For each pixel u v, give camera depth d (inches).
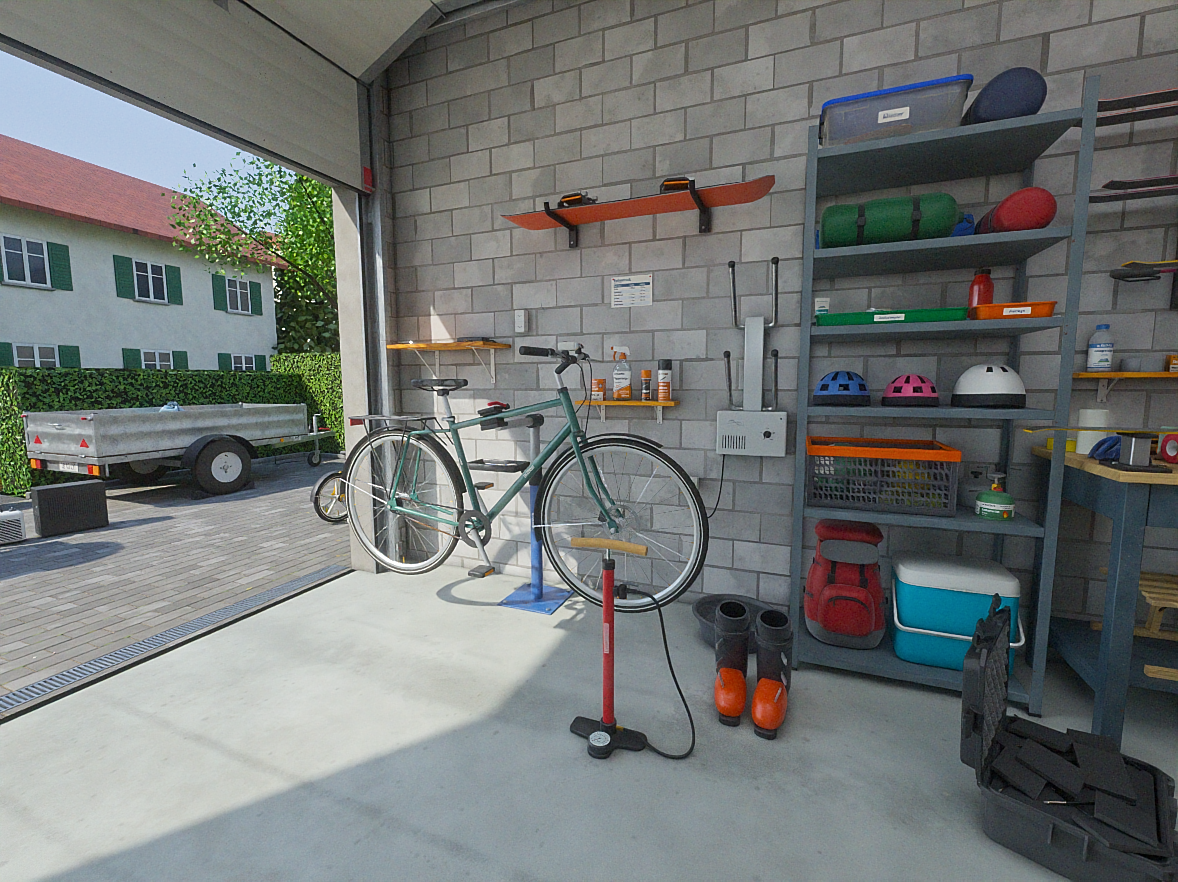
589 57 99.67
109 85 69.59
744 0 88.51
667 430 101.01
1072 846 45.36
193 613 99.54
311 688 74.95
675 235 96.78
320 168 99.64
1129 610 58.89
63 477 210.28
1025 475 80.08
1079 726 65.93
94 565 126.03
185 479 237.13
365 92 108.98
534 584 104.13
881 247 69.32
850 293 86.74
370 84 109.22
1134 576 58.43
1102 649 61.22
